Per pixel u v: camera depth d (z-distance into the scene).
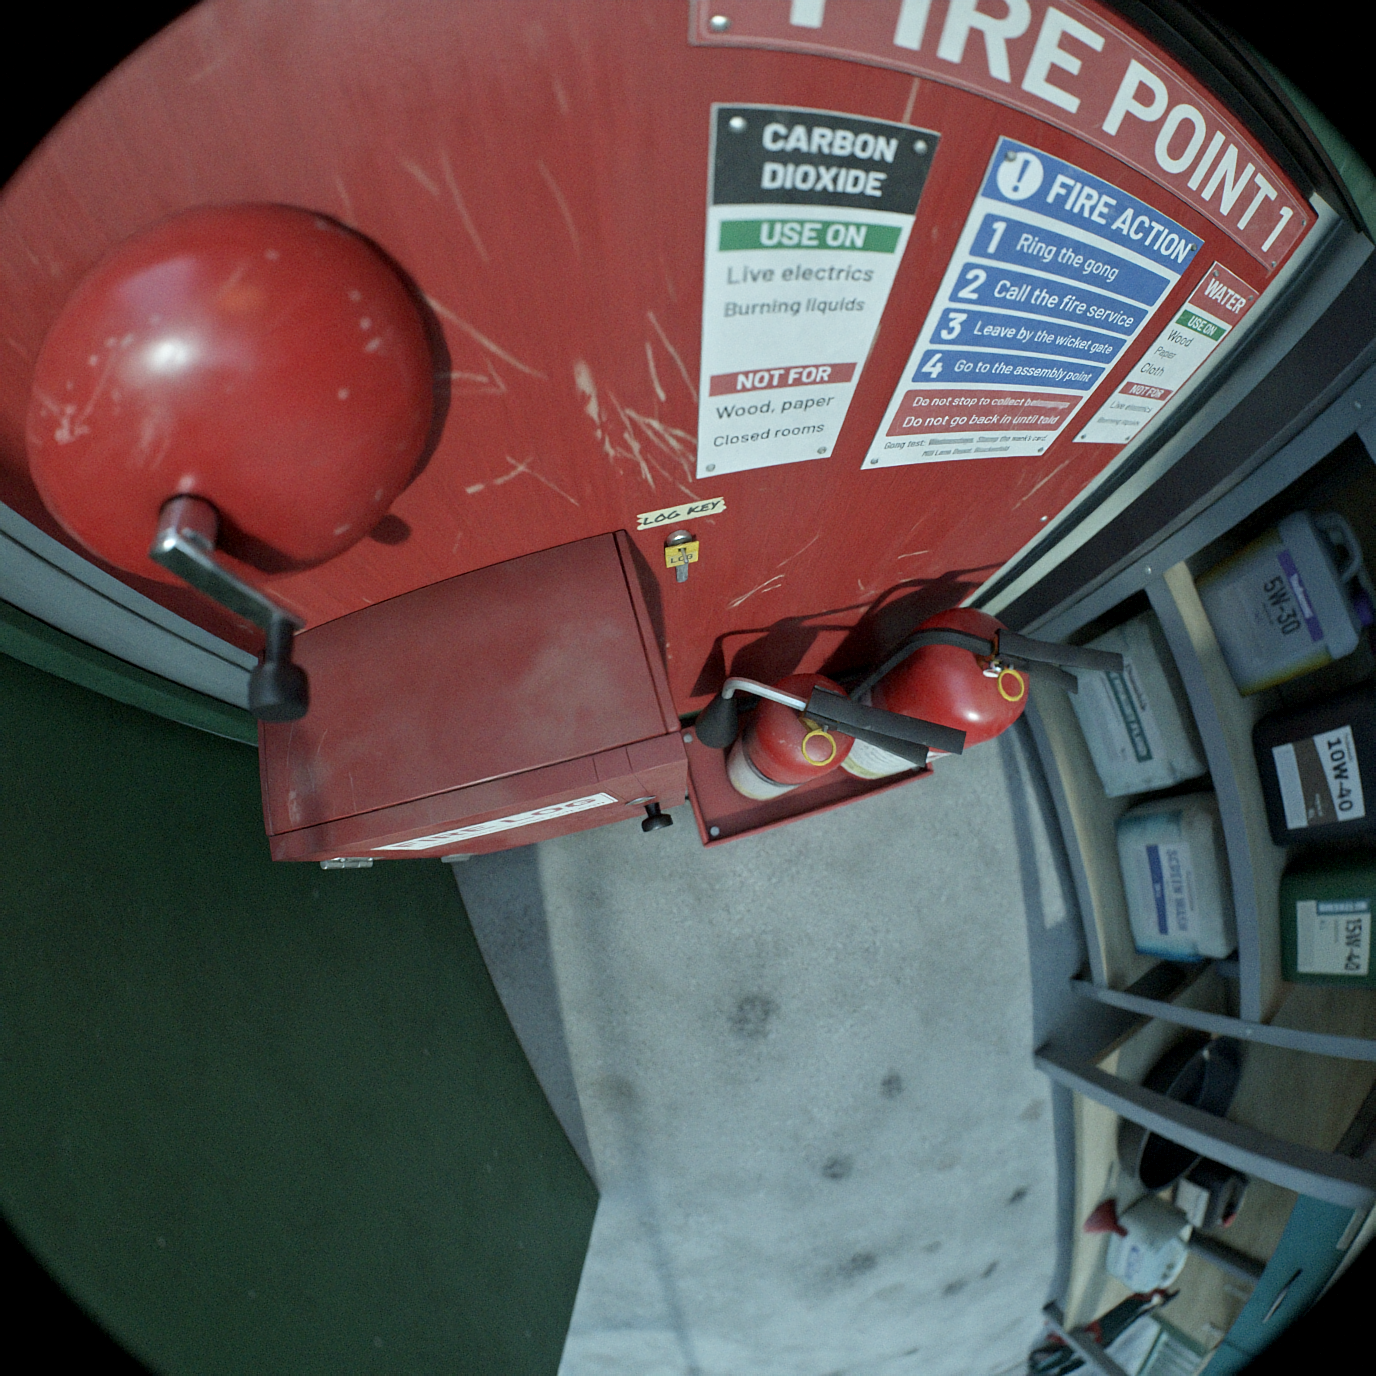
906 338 0.198
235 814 0.377
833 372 0.214
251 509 0.117
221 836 0.346
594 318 0.160
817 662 0.755
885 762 0.702
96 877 0.185
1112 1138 0.566
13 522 0.086
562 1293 0.383
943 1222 0.658
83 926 0.156
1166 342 0.188
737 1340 0.558
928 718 0.520
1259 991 0.345
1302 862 0.365
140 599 0.196
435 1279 0.250
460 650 0.283
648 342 0.178
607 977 0.819
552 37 0.050
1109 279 0.148
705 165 0.105
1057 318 0.181
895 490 0.339
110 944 0.175
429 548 0.262
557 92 0.070
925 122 0.086
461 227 0.106
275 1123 0.237
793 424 0.248
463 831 0.322
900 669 0.551
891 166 0.106
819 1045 0.790
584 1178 0.676
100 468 0.069
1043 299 0.169
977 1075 0.764
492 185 0.095
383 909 0.584
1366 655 0.288
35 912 0.117
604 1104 0.752
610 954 0.830
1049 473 0.351
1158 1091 0.531
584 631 0.287
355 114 0.052
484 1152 0.487
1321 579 0.279
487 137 0.078
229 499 0.107
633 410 0.215
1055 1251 0.586
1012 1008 0.801
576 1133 0.732
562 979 0.815
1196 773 0.583
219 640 0.274
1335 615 0.269
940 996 0.813
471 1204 0.390
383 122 0.059
